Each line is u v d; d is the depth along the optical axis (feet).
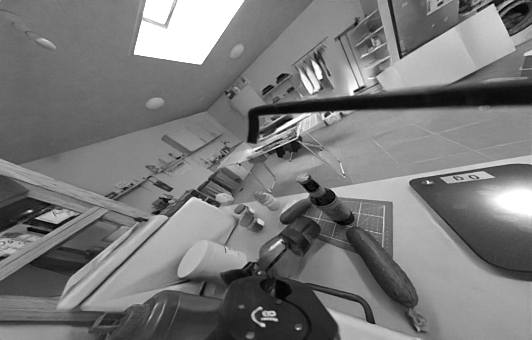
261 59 9.719
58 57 2.943
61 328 1.226
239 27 5.610
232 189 10.692
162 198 7.653
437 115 5.128
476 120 4.066
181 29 5.399
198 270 1.041
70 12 2.473
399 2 5.783
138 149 8.106
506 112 3.762
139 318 0.645
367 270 0.824
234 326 0.197
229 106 13.124
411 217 0.918
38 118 3.899
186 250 1.384
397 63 5.841
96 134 6.256
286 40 8.681
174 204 1.836
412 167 3.966
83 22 2.692
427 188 0.962
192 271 1.019
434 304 0.611
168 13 4.997
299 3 6.695
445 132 4.321
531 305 0.502
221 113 13.925
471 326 0.530
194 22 5.158
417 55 5.669
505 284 0.560
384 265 0.703
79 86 3.787
